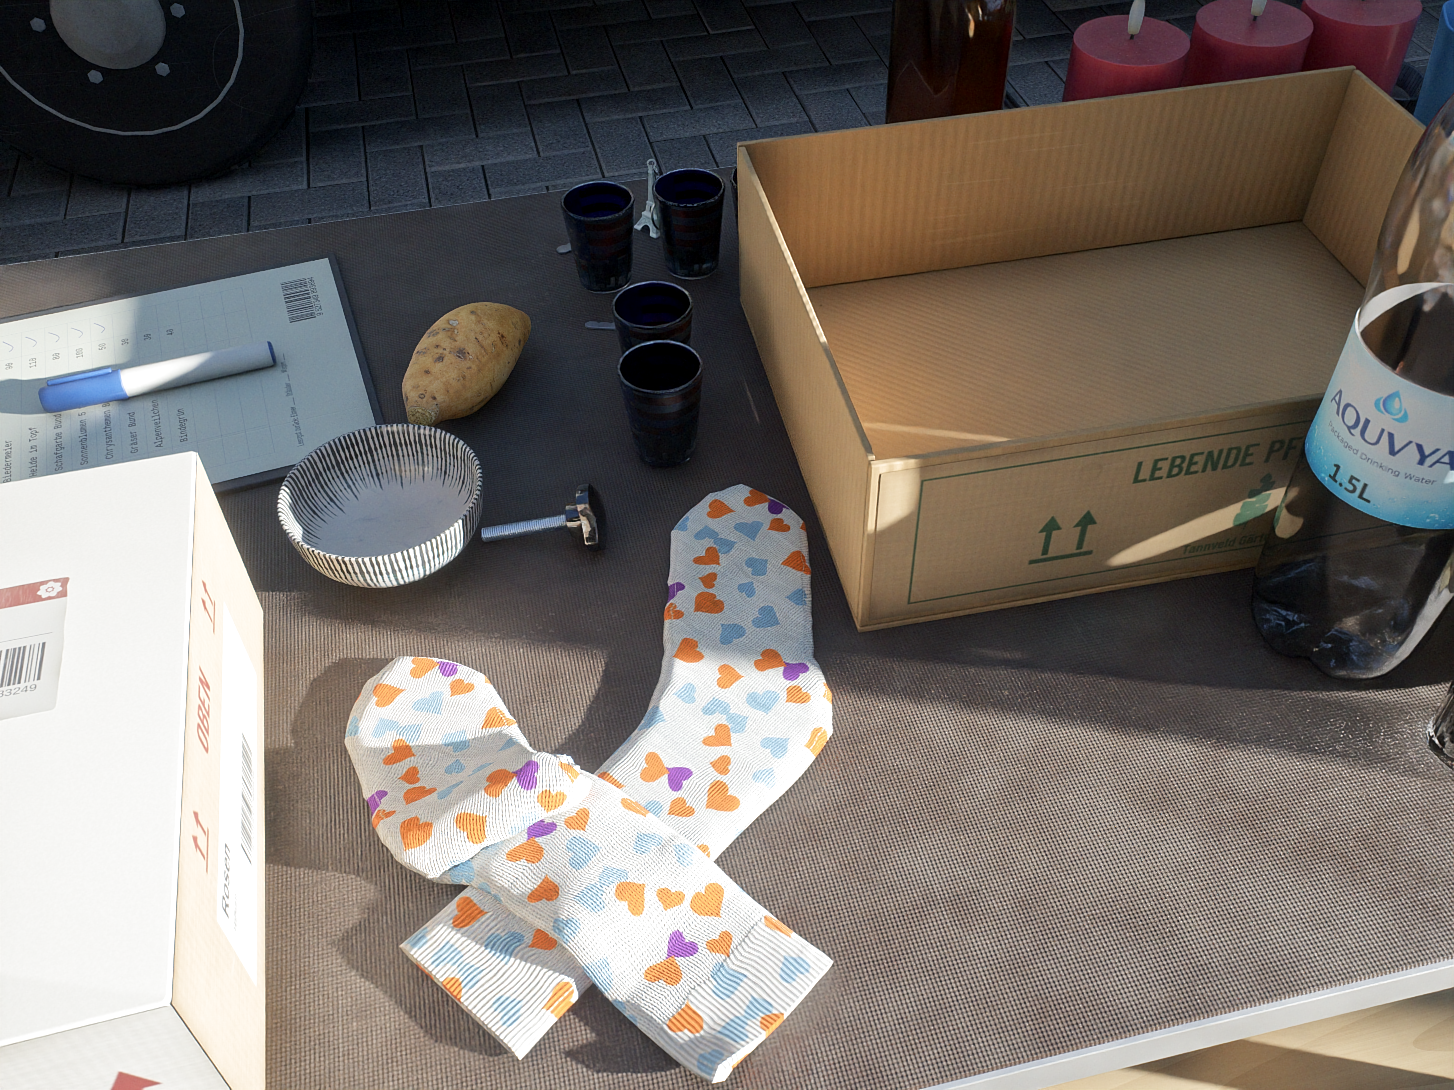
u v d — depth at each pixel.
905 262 0.877
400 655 0.666
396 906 0.567
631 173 2.531
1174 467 0.628
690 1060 0.510
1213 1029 0.530
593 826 0.571
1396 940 0.547
